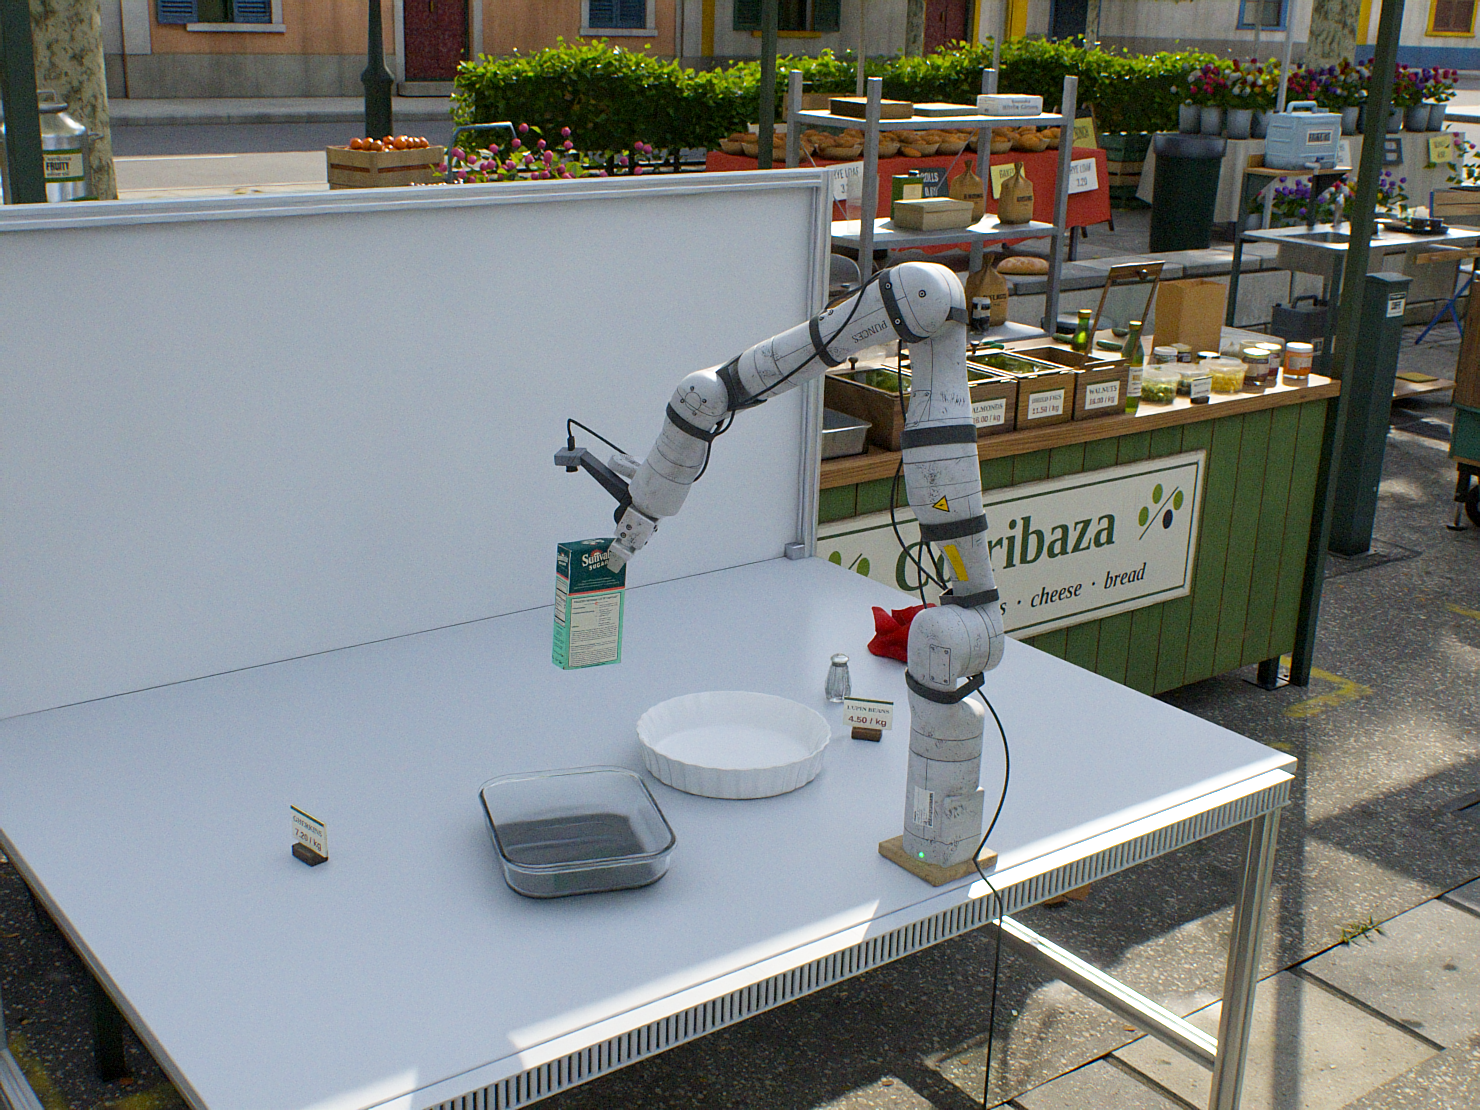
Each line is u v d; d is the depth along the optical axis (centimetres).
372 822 232.8
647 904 214.6
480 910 212.0
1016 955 346.7
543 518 308.8
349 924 207.9
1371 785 426.8
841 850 229.5
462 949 203.4
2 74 248.4
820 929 210.3
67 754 249.6
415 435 289.2
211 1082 177.8
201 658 276.9
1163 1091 306.8
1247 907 268.3
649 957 203.1
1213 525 446.6
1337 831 402.7
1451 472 712.5
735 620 310.3
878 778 250.6
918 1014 325.8
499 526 303.8
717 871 223.1
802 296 330.7
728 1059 310.3
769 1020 322.4
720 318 320.5
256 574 278.8
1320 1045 320.8
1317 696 480.0
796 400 336.7
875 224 648.4
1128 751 262.3
